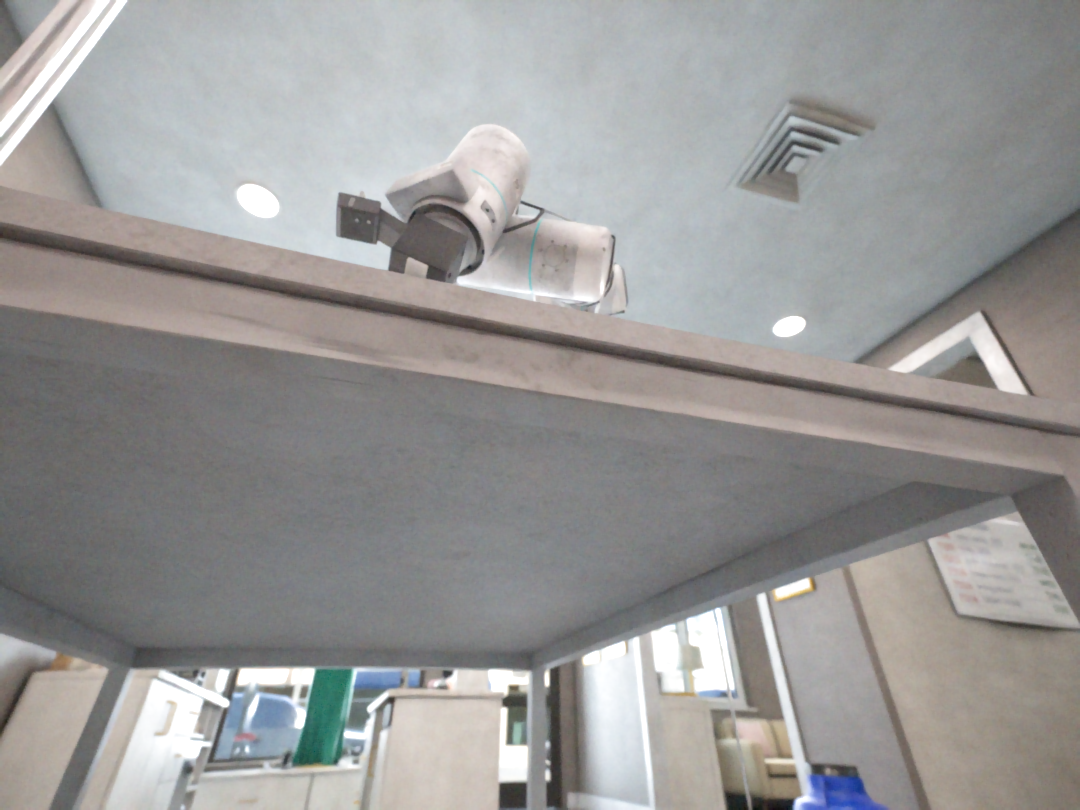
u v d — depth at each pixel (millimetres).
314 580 1044
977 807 2695
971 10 1759
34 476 630
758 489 673
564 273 697
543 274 705
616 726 5343
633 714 5073
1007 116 2040
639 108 1975
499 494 689
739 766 5993
